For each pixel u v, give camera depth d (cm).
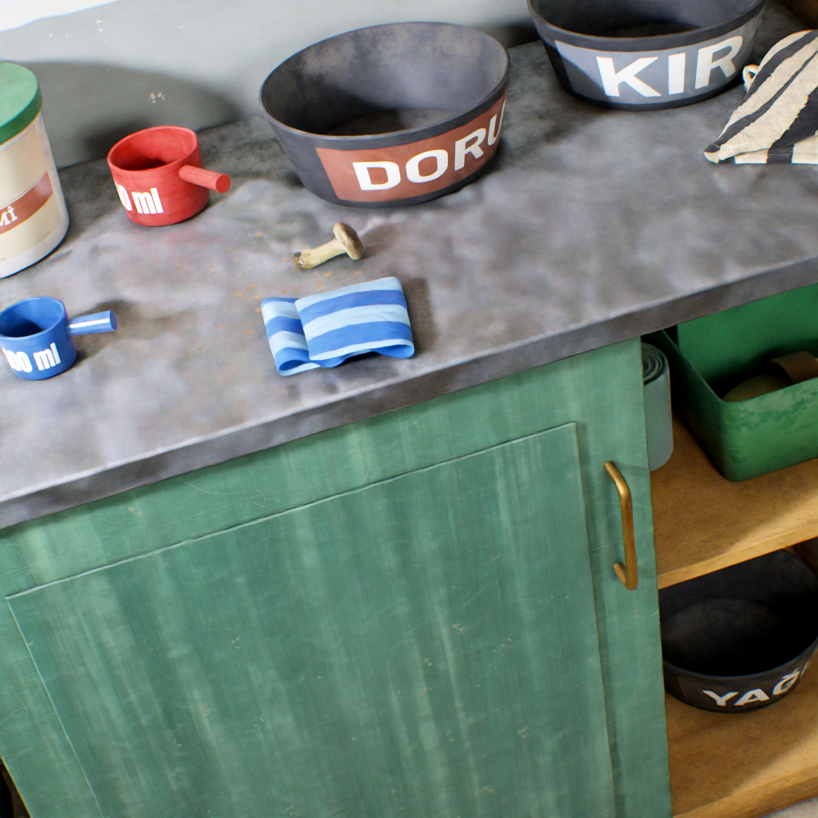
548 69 157.0
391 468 126.1
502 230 134.4
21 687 128.1
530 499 131.9
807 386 147.7
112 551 122.8
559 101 151.3
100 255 141.3
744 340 158.5
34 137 137.4
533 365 122.9
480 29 162.0
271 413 118.9
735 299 125.0
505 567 135.6
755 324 157.7
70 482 116.7
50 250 142.5
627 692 150.5
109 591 124.5
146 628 127.9
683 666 184.0
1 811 187.5
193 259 138.3
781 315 158.0
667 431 155.7
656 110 147.1
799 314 158.6
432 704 142.9
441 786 150.0
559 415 128.0
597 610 142.6
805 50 144.6
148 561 123.9
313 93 150.0
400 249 134.5
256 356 125.1
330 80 150.9
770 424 149.5
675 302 123.4
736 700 174.9
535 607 139.5
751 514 150.2
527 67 158.0
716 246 127.7
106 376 126.1
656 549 148.4
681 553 147.5
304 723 139.6
